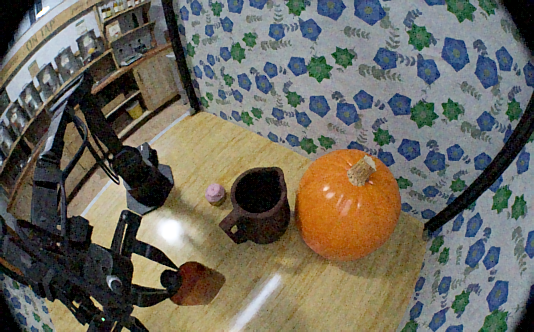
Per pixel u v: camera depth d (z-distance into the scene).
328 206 0.290
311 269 0.411
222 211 0.513
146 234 0.469
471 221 0.232
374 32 0.230
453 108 0.213
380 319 0.308
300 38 0.331
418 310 0.257
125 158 0.429
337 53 0.311
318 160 0.360
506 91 0.087
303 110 0.483
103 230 0.467
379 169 0.300
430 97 0.240
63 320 0.206
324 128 0.482
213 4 0.354
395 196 0.280
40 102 0.723
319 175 0.324
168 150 0.670
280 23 0.325
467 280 0.161
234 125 0.730
